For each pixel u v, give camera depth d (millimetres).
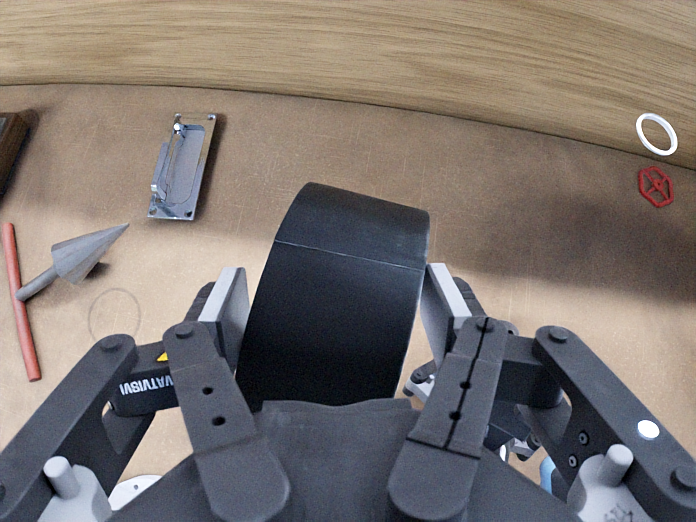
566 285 474
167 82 560
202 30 454
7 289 483
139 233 501
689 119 430
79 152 537
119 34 467
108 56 511
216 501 56
